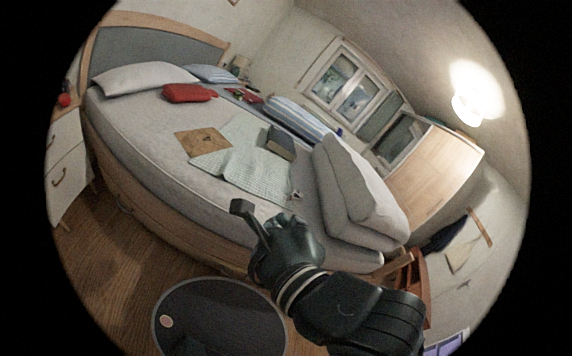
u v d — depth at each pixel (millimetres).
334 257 417
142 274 284
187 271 467
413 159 1637
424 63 808
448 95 815
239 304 346
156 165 255
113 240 250
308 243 139
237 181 386
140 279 258
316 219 476
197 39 660
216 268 547
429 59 667
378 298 58
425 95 1364
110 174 255
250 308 351
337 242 448
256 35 1459
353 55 1866
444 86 776
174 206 320
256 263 123
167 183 270
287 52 1940
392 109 2184
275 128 751
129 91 251
